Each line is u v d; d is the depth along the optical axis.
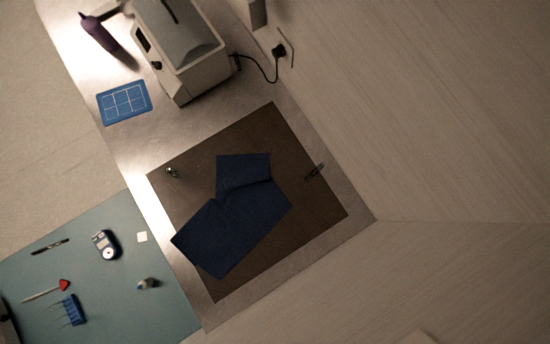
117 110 0.906
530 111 0.259
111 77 0.932
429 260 0.394
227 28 0.971
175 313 0.919
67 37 0.961
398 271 0.421
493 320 0.227
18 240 1.695
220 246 0.823
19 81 1.902
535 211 0.315
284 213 0.843
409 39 0.341
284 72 0.860
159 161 0.876
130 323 0.912
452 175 0.411
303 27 0.578
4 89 1.890
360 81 0.495
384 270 0.457
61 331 0.906
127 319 0.914
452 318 0.257
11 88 1.891
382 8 0.353
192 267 0.814
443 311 0.274
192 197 0.853
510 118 0.280
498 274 0.276
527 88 0.250
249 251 0.823
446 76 0.322
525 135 0.276
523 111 0.265
